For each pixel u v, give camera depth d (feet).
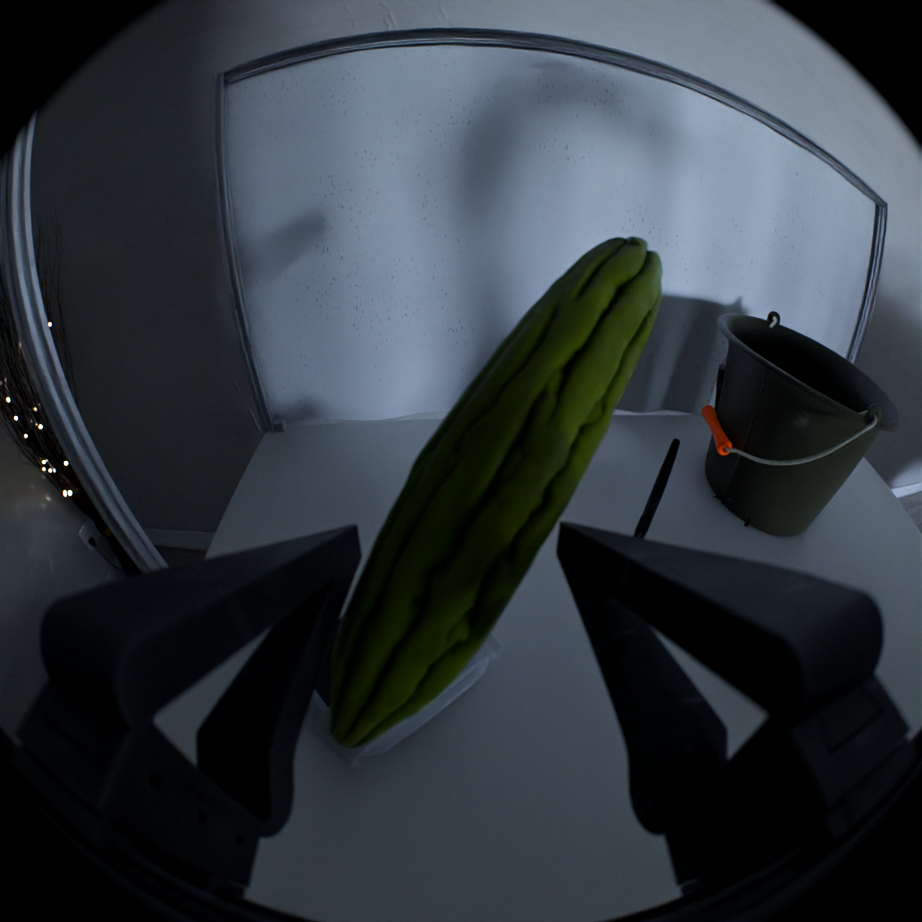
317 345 1.914
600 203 1.529
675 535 1.506
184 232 2.429
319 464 1.875
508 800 0.773
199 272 2.698
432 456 0.286
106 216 2.064
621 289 0.335
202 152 1.993
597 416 0.290
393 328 1.883
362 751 0.747
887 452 4.513
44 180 1.379
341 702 0.260
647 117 1.214
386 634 0.247
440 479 0.274
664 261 1.686
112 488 0.731
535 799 0.770
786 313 1.822
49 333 0.462
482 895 0.532
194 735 0.813
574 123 1.258
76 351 2.875
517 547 0.265
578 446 0.285
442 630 0.245
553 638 1.183
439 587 0.246
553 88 1.145
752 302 1.829
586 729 0.929
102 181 1.798
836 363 1.392
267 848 0.576
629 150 1.346
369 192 1.437
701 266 1.705
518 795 0.783
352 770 0.829
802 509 1.286
